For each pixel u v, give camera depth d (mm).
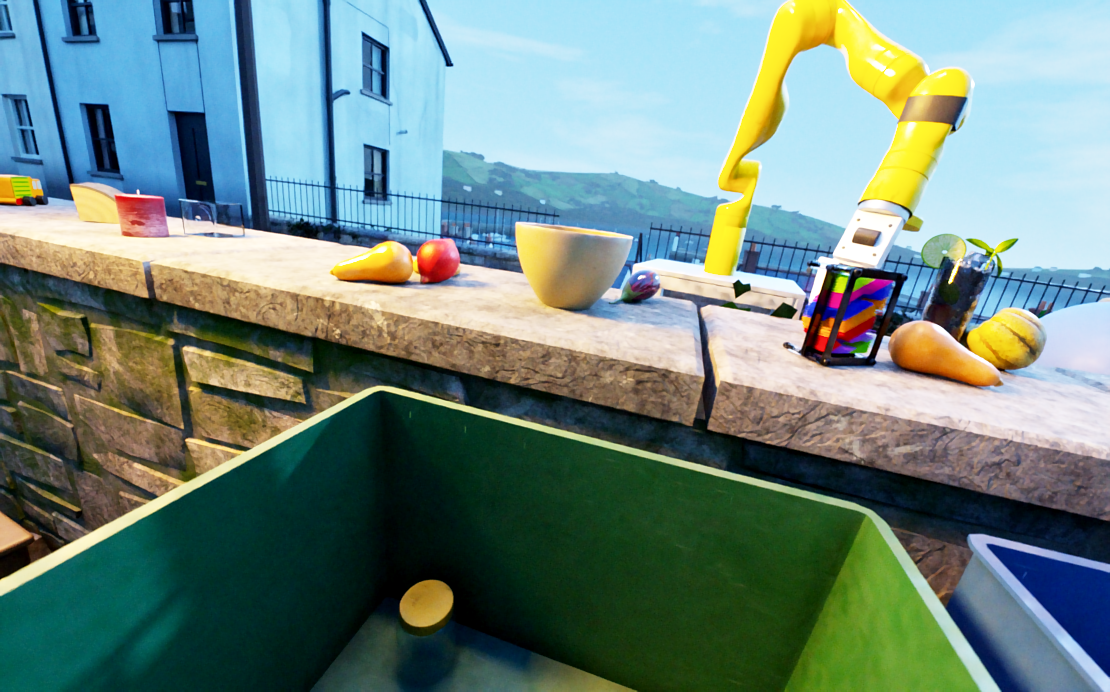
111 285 651
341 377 597
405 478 506
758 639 431
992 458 377
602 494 436
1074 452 358
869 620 330
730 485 395
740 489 393
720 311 751
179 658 301
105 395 782
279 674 402
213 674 331
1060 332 1130
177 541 287
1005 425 381
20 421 913
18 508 1042
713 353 520
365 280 637
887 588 318
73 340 755
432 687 471
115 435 808
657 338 520
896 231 577
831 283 486
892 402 404
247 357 640
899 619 297
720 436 464
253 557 352
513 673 497
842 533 378
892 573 316
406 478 506
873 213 594
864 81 640
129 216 737
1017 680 286
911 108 565
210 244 774
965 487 390
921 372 518
